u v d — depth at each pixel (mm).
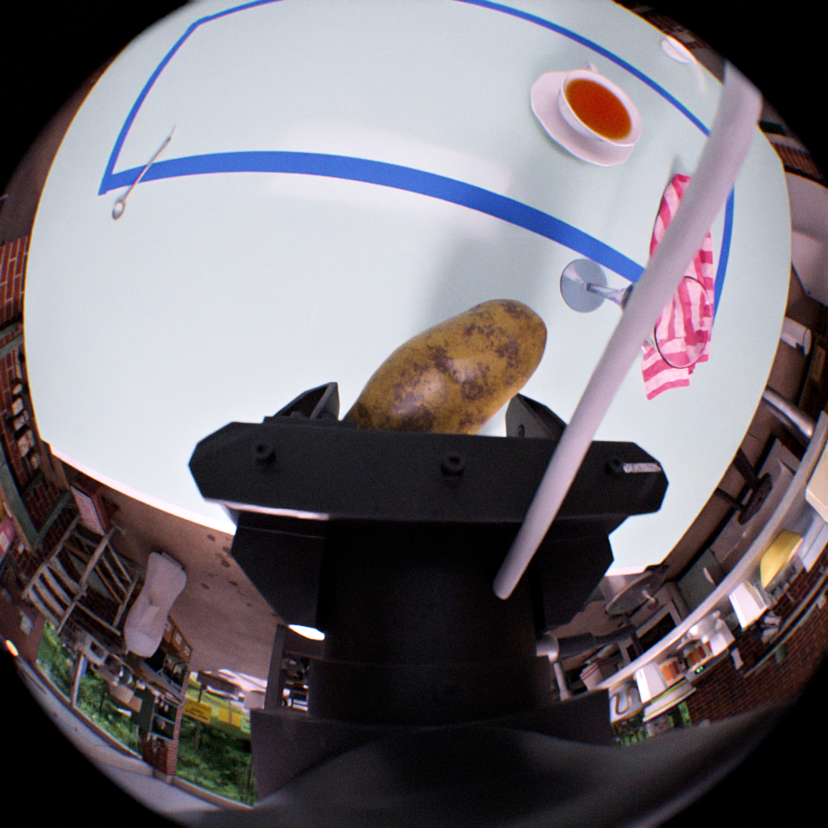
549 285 338
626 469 68
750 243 279
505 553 75
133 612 1089
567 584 80
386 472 65
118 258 271
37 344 287
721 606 584
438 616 60
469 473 66
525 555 60
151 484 441
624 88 190
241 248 299
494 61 197
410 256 320
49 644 6374
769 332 357
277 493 59
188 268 299
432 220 303
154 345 337
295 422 76
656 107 195
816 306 914
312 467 64
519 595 70
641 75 163
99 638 1116
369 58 194
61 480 1074
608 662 1226
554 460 53
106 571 1814
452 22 158
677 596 1926
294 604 72
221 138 226
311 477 62
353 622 63
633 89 187
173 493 450
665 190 268
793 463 1120
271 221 289
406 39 178
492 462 68
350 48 182
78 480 1096
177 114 186
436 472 66
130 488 449
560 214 298
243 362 361
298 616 70
